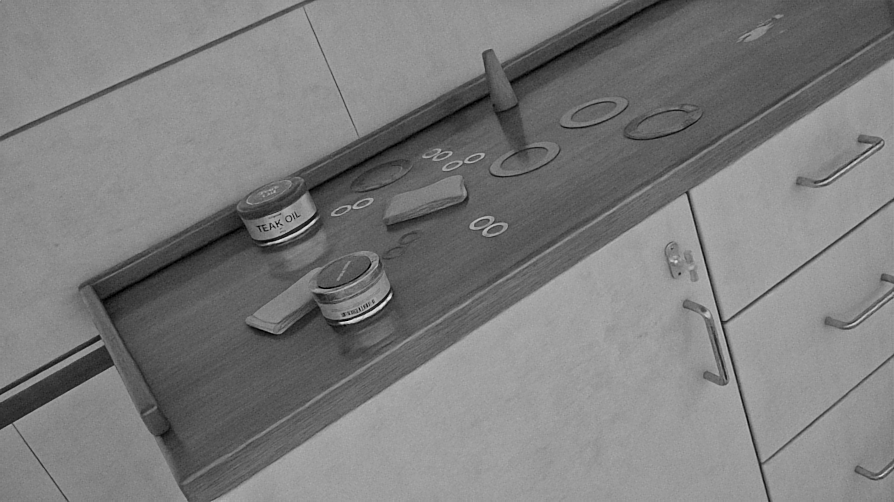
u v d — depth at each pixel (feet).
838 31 3.853
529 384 3.160
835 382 4.069
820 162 3.682
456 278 3.044
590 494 3.435
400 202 3.723
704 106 3.634
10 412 4.033
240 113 4.260
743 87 3.668
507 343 3.069
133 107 4.014
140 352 3.423
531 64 4.945
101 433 4.266
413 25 4.612
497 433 3.135
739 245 3.549
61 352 4.092
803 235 3.730
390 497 2.962
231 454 2.599
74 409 4.178
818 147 3.655
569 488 3.371
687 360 3.545
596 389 3.330
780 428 3.940
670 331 3.460
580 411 3.313
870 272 4.019
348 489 2.871
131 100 4.003
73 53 3.826
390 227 3.664
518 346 3.096
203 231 4.223
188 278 3.956
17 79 3.741
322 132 4.489
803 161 3.628
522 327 3.087
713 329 3.391
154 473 4.443
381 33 4.533
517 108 4.475
